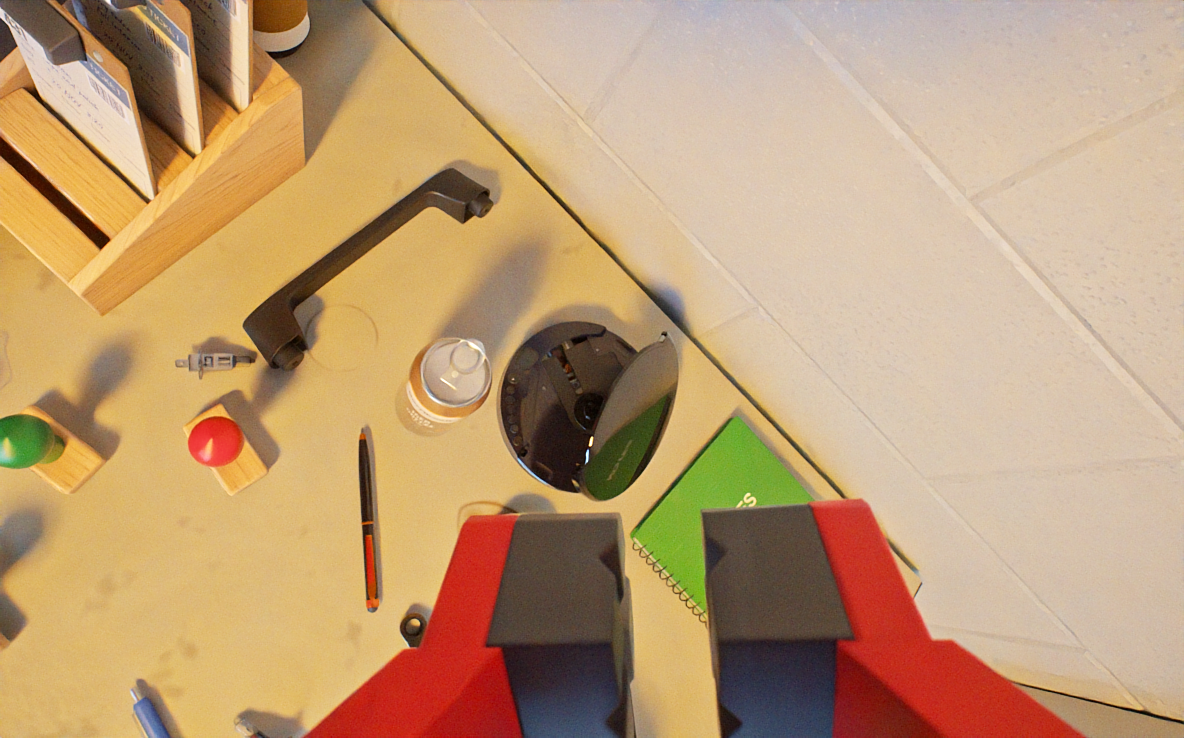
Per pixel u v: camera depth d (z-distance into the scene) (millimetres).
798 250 493
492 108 629
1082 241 353
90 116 426
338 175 580
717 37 418
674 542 577
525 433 552
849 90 384
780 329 569
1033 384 434
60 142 452
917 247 424
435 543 527
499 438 565
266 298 534
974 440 502
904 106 369
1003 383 449
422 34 624
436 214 599
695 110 470
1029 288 391
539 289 612
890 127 383
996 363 442
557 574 57
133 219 447
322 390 530
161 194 448
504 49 561
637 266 645
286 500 501
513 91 591
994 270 399
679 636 569
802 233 480
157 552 466
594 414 571
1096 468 447
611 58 489
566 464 557
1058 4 294
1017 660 662
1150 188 316
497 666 50
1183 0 267
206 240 531
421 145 612
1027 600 589
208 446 425
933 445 536
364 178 587
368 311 558
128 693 440
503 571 58
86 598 446
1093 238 348
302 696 471
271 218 552
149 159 421
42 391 469
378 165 594
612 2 454
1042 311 395
